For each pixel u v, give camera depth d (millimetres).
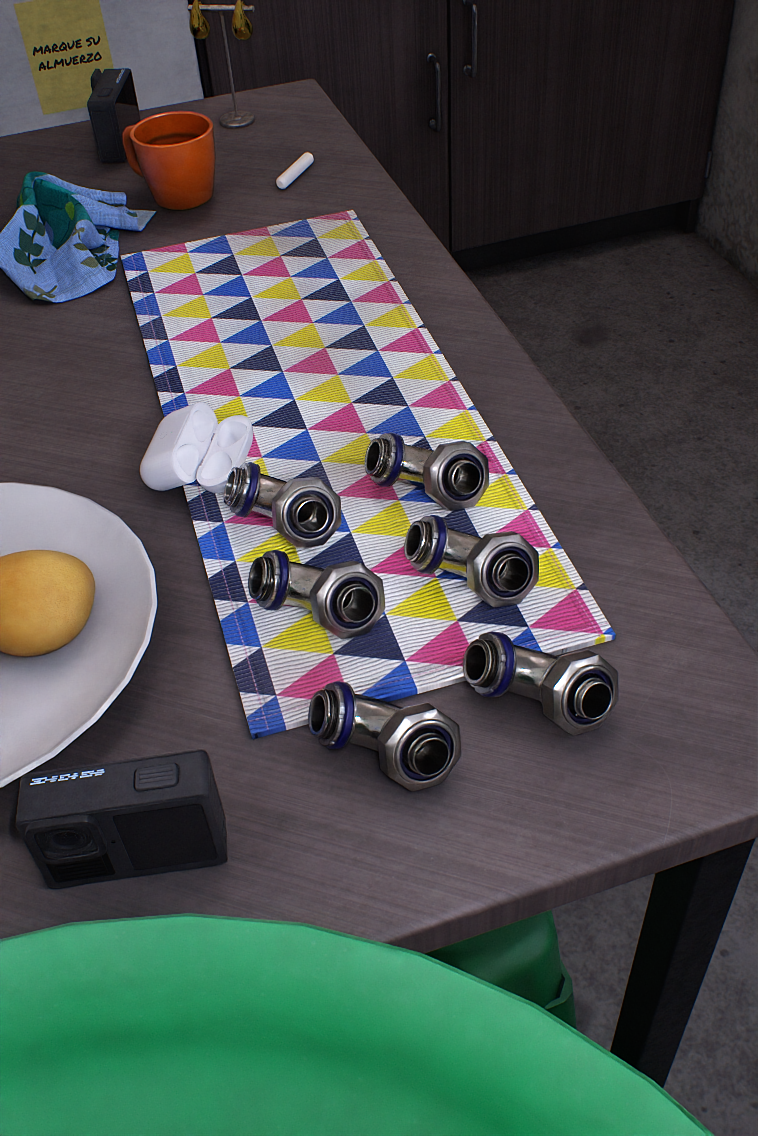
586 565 547
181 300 736
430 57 1790
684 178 2118
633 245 2213
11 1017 223
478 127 1909
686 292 2080
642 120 2003
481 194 2000
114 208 808
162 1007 226
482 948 709
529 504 576
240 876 436
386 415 636
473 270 2177
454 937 431
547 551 550
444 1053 214
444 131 1894
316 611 501
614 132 2001
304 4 1679
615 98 1955
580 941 1188
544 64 1869
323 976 217
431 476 556
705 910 549
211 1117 231
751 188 2011
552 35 1839
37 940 222
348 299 726
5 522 579
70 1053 229
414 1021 215
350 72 1772
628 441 1778
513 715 485
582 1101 200
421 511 576
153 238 806
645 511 573
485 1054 209
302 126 930
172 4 1619
